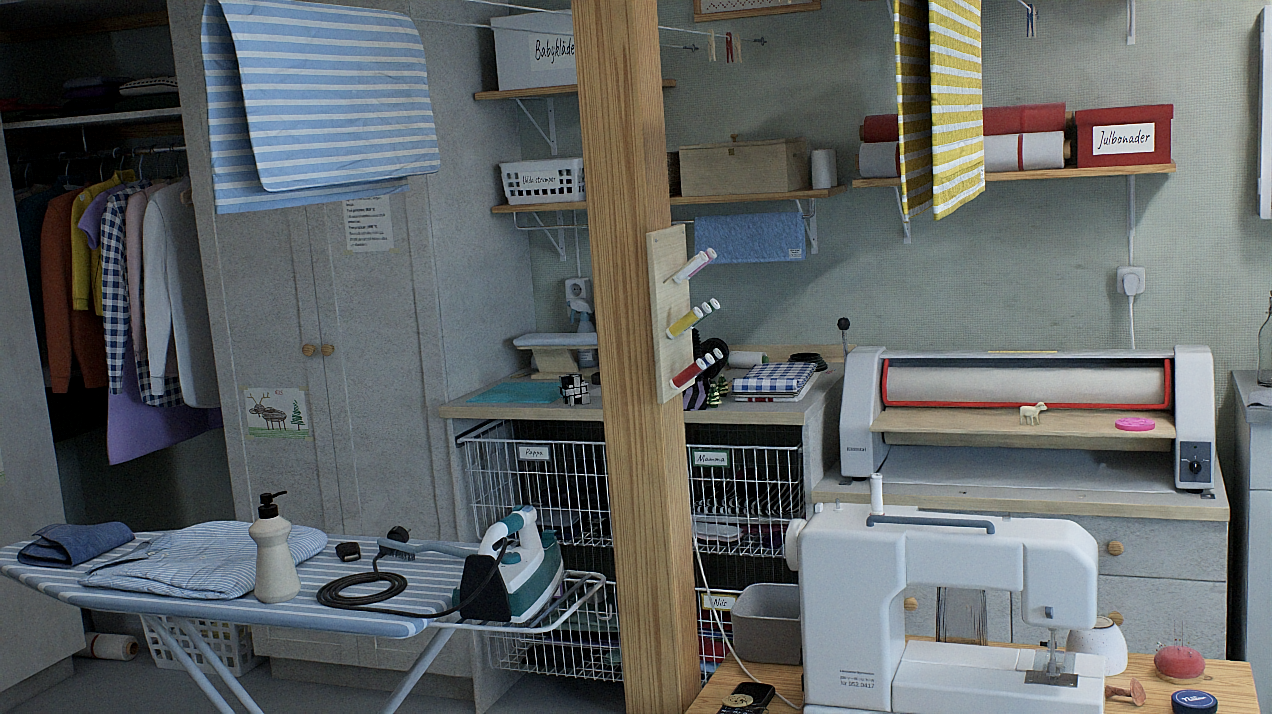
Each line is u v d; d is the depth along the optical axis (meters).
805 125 3.469
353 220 3.380
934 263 3.416
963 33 1.614
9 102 3.910
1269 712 2.916
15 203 3.937
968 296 3.401
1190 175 3.146
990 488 2.949
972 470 3.073
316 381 3.519
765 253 3.348
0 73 4.374
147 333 3.672
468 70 3.490
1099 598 2.855
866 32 3.361
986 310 3.391
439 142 3.344
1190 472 2.785
